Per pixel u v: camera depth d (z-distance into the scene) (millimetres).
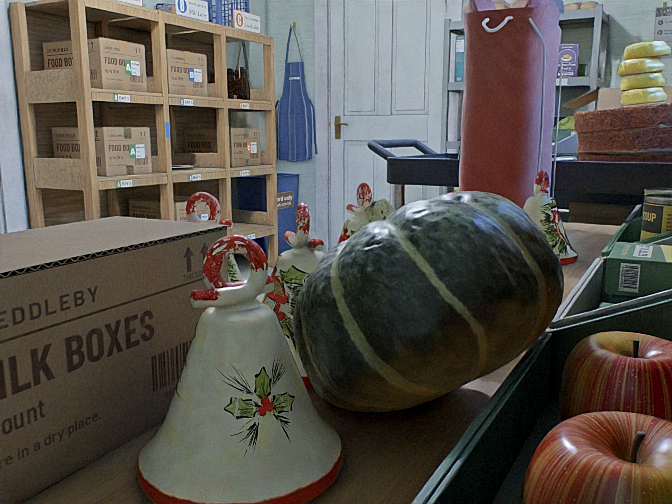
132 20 3394
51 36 3220
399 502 302
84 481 320
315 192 4888
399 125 4448
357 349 324
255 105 3983
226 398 298
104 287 334
